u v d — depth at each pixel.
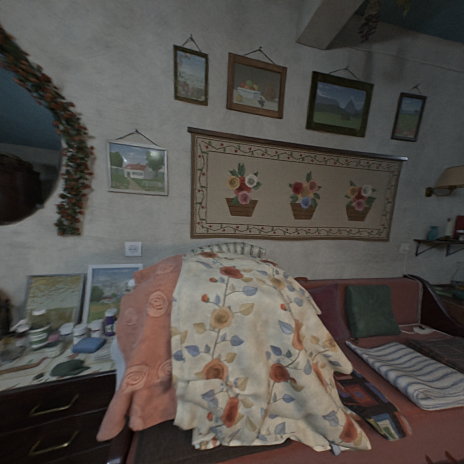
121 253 1.081
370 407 0.779
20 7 0.869
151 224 1.097
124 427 0.633
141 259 1.111
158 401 0.548
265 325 0.571
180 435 0.618
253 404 0.561
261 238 1.269
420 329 1.339
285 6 1.111
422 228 1.601
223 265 0.664
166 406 0.557
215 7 1.032
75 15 0.909
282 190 1.253
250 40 1.092
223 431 0.541
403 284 1.438
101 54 0.945
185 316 0.524
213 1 1.026
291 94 1.188
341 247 1.443
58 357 0.812
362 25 0.931
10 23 0.868
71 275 1.032
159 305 0.540
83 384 0.732
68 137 0.921
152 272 0.645
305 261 1.385
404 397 0.851
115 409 0.489
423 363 1.000
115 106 0.982
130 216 1.065
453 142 1.540
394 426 0.742
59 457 0.750
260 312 0.556
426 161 1.509
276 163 1.218
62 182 0.973
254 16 1.081
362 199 1.416
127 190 1.029
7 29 0.868
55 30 0.900
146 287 0.580
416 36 1.312
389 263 1.575
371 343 1.191
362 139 1.352
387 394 0.858
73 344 0.886
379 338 1.245
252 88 1.120
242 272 0.636
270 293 0.580
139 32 0.968
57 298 1.000
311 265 1.402
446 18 1.223
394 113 1.381
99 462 0.789
